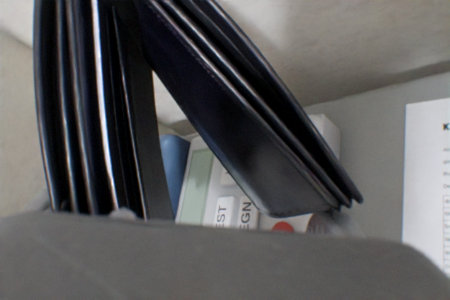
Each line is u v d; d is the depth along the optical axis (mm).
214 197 282
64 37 103
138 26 178
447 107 234
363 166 254
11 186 327
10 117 336
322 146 105
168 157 310
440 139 229
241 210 257
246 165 131
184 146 322
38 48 99
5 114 333
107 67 127
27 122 346
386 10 263
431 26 270
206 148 307
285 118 121
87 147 100
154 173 187
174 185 308
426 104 242
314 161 105
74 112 110
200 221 281
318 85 352
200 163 304
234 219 263
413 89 253
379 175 245
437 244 210
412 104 248
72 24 100
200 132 156
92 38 118
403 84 259
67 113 102
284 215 132
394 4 257
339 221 111
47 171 98
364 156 257
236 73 104
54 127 108
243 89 114
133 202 136
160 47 126
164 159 310
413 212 223
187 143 327
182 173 316
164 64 135
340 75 335
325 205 111
